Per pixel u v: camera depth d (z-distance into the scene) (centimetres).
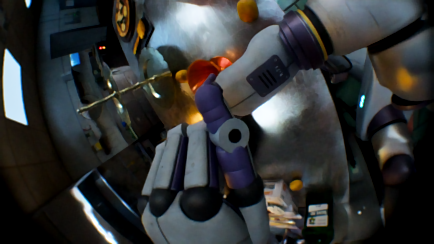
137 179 187.0
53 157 84.3
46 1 149.8
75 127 153.4
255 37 11.2
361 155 26.8
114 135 206.9
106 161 166.8
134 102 202.9
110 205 110.3
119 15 62.0
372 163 17.5
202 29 33.8
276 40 9.8
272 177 36.6
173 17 38.5
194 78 32.3
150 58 46.1
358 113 22.7
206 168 5.0
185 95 48.5
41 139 74.7
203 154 5.8
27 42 84.7
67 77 168.3
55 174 65.9
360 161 25.1
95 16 285.7
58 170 78.4
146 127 195.6
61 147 113.6
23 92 62.2
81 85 196.4
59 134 121.3
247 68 11.4
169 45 44.3
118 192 145.8
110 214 95.1
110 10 306.6
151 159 181.1
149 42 51.8
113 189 143.3
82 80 202.9
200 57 37.7
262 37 10.5
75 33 243.6
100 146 162.1
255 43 10.9
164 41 45.3
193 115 50.2
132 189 167.4
